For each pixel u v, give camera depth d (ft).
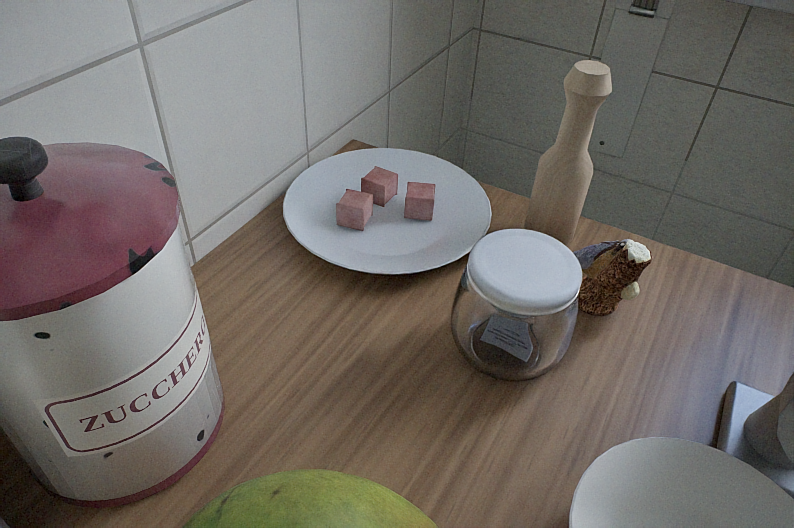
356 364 1.285
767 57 2.126
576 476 1.111
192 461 1.068
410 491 1.076
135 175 0.869
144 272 0.794
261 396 1.214
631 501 1.062
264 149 1.599
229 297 1.419
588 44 2.408
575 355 1.330
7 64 0.937
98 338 0.781
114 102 1.134
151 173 0.886
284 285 1.457
